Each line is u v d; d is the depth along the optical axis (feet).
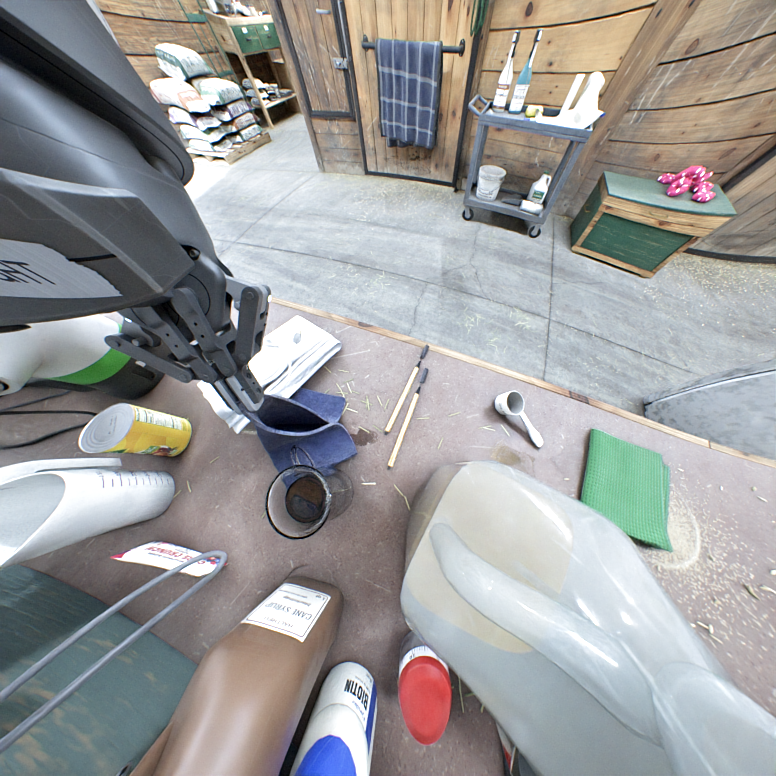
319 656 0.582
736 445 2.687
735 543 0.897
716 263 6.220
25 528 0.734
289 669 0.457
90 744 0.609
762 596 0.832
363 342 1.367
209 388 0.999
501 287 5.523
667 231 4.698
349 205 7.251
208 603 0.817
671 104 4.514
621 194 4.550
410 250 6.115
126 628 0.774
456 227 6.604
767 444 2.489
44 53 0.234
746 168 4.842
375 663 0.748
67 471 0.708
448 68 4.866
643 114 4.660
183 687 0.693
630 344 4.852
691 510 0.950
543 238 6.471
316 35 5.305
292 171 8.843
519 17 4.274
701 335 4.996
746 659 0.765
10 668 0.689
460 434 1.140
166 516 0.955
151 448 0.925
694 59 4.200
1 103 0.229
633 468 1.003
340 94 6.048
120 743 0.612
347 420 1.172
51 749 0.604
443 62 4.818
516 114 4.616
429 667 0.619
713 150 4.819
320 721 0.577
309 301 5.369
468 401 1.211
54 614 0.779
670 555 0.876
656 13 3.987
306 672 0.496
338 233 6.531
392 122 5.958
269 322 1.444
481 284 5.558
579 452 1.090
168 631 0.782
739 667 0.757
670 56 4.206
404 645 0.735
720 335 4.995
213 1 9.302
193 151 9.615
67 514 0.657
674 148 4.896
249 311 0.436
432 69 4.772
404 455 1.100
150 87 8.712
